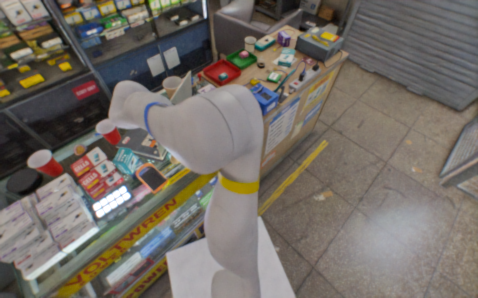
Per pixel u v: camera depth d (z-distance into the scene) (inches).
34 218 28.24
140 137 40.07
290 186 74.59
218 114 9.11
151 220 36.64
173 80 47.15
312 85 55.77
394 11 95.27
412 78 103.62
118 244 33.66
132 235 35.08
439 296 56.71
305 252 62.47
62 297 31.25
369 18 103.09
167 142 10.66
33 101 66.68
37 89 66.39
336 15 132.78
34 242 28.02
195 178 38.56
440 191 74.20
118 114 17.23
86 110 79.83
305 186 74.66
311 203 71.11
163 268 54.52
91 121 83.65
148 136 40.24
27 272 27.69
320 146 84.71
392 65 106.68
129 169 36.54
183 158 9.90
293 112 57.38
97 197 34.38
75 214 30.75
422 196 73.04
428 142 86.60
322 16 133.33
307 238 64.72
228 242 13.13
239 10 95.09
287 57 56.98
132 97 15.89
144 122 13.22
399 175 77.65
